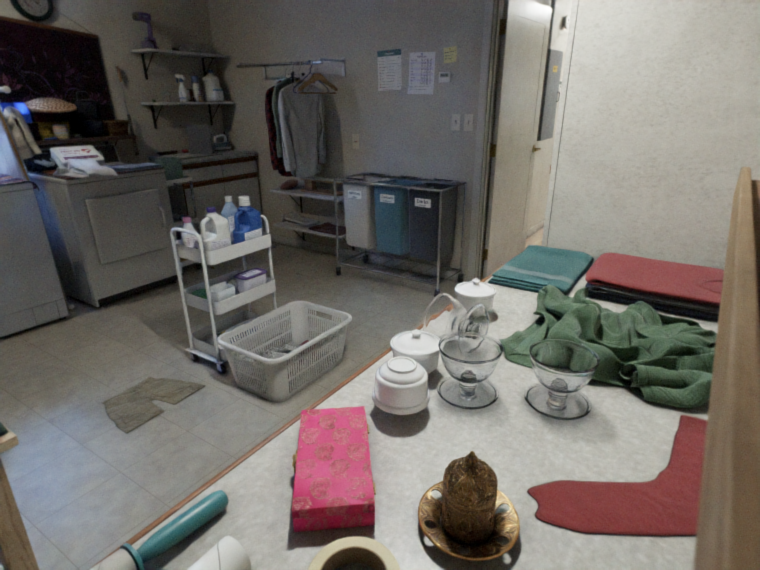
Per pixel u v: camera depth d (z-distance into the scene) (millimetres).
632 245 1532
